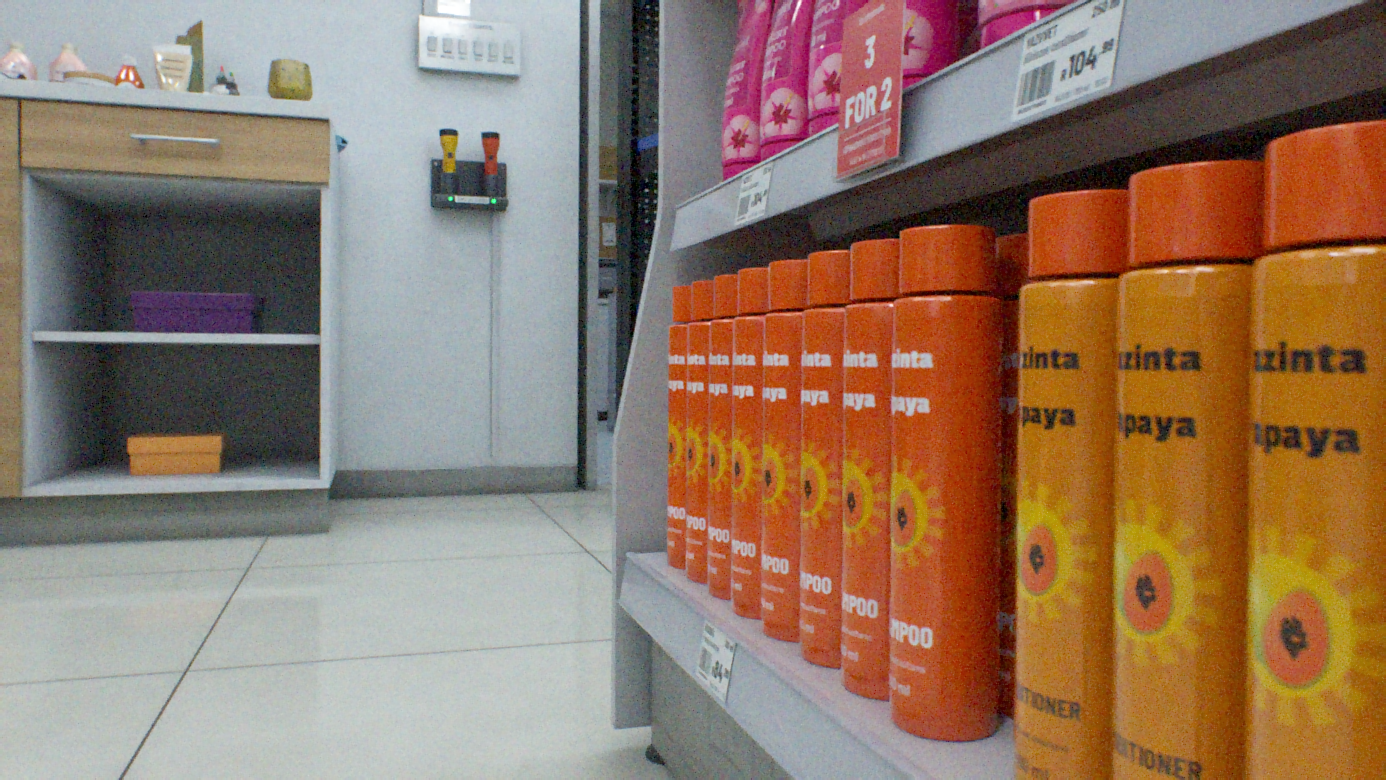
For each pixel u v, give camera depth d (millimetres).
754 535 678
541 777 879
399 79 2661
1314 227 270
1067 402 369
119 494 1998
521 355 2760
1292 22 292
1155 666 322
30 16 2416
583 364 2865
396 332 2666
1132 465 330
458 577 1685
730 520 731
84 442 2276
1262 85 468
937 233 465
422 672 1171
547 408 2782
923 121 499
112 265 2443
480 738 968
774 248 946
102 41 2461
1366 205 262
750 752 677
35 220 1943
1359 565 260
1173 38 340
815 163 623
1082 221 369
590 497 2684
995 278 475
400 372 2670
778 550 628
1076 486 368
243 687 1114
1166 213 322
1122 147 561
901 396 476
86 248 2286
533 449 2773
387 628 1362
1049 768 374
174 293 2124
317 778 873
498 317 2742
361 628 1361
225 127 1982
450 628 1364
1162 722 320
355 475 2632
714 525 741
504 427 2749
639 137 2466
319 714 1031
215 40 2533
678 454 842
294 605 1486
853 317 528
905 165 505
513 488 2750
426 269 2686
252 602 1503
